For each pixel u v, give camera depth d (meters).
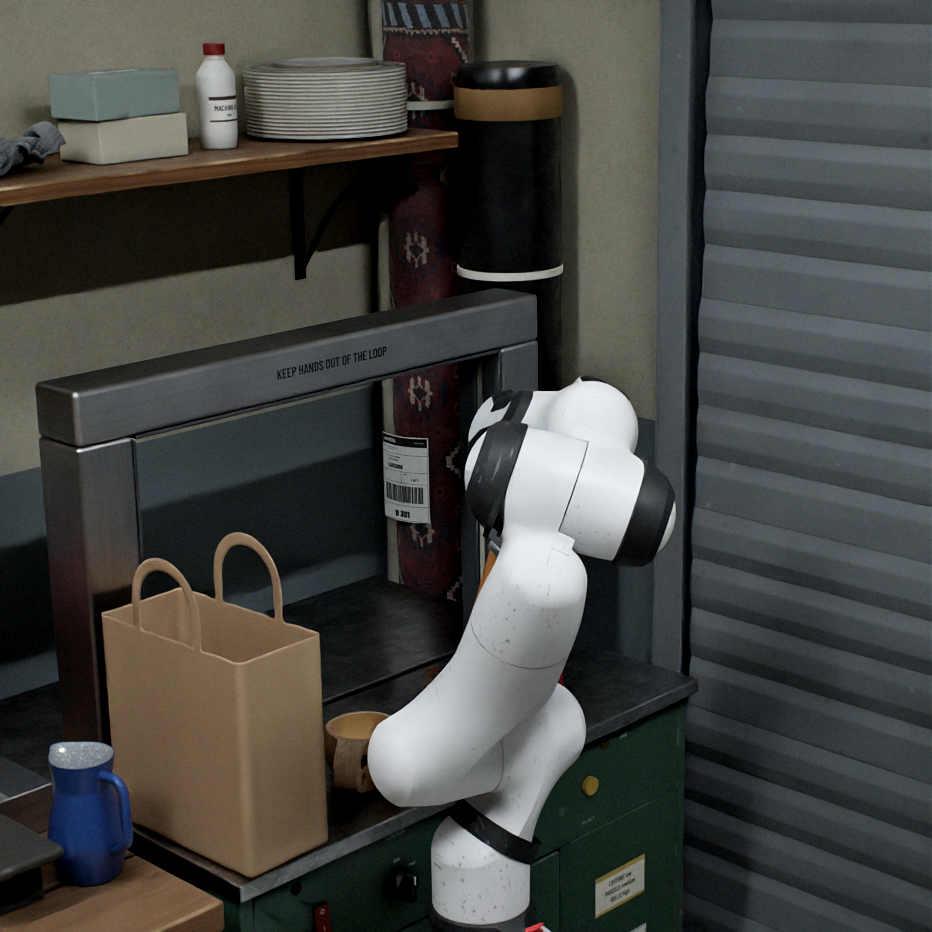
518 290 3.008
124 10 2.816
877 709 2.807
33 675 2.921
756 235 2.796
